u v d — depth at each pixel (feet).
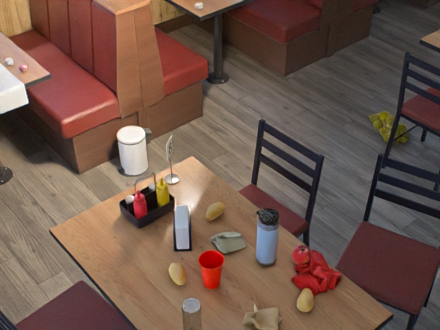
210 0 14.019
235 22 16.777
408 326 9.150
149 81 13.114
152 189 8.906
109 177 13.236
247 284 7.968
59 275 11.237
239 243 8.420
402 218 12.318
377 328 7.485
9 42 12.605
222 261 7.768
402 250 9.628
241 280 8.017
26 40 14.613
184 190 9.296
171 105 14.025
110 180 13.164
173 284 7.968
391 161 9.358
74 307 8.823
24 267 11.378
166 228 8.710
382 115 14.330
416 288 9.075
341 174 13.307
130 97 12.998
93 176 13.260
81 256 8.323
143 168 13.261
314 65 16.611
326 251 11.668
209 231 8.666
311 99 15.417
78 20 13.055
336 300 7.779
